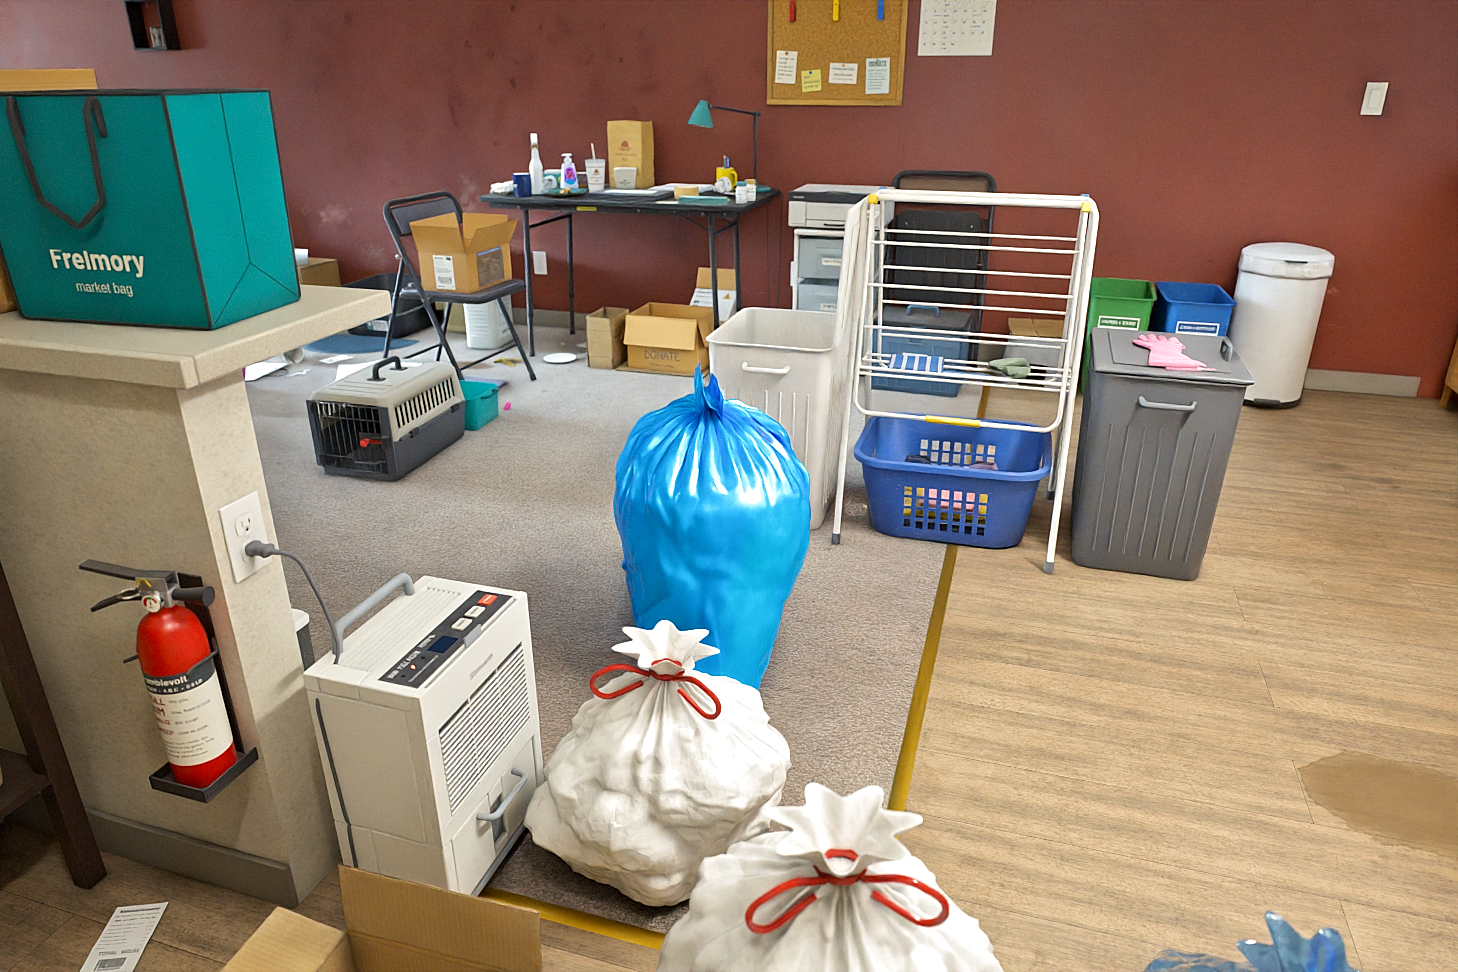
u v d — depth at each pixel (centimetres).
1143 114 385.8
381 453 334.6
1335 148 370.3
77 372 121.7
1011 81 395.8
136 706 147.8
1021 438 289.8
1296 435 352.2
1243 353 379.2
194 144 122.3
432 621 147.5
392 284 518.6
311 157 509.3
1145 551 251.7
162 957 144.9
